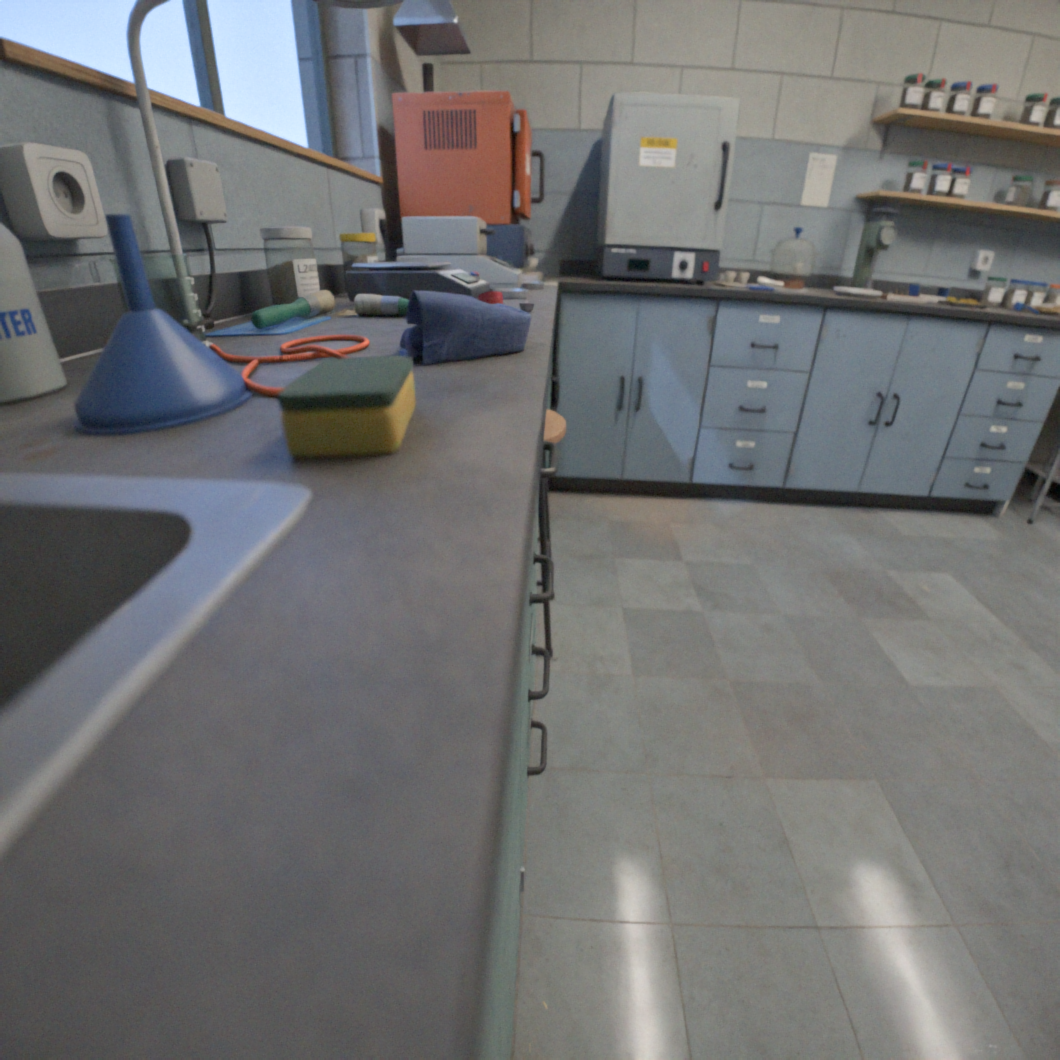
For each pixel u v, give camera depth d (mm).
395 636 137
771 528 2128
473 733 110
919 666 1398
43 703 108
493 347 492
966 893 862
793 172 2182
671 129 1718
